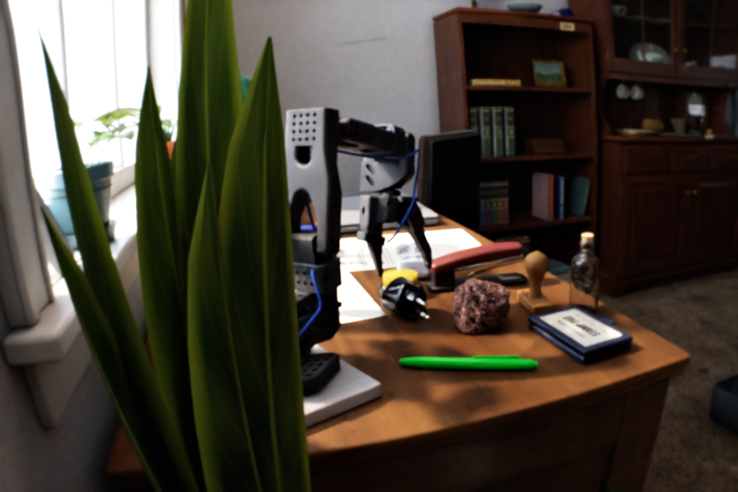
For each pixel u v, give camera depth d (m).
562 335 0.543
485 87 2.271
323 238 0.492
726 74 2.523
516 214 2.711
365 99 2.486
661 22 2.351
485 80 2.278
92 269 0.157
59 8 0.601
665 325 2.203
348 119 0.505
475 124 2.328
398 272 0.756
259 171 0.154
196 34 0.186
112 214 0.698
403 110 2.540
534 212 2.657
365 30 2.394
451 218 2.095
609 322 0.563
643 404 0.507
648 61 2.386
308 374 0.473
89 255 0.156
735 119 2.751
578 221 2.559
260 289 0.166
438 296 0.733
